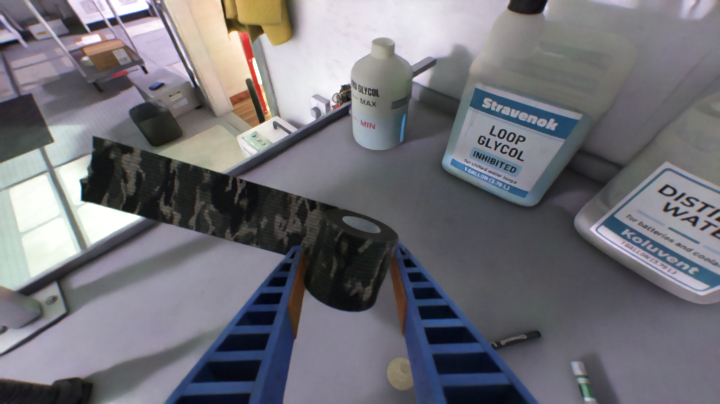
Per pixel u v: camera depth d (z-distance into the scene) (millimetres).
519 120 402
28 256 1460
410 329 95
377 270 112
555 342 357
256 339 89
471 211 494
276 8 830
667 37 387
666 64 401
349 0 729
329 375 340
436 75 672
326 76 979
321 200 519
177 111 2221
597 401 317
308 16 873
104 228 1562
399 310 112
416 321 90
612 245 416
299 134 626
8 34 3119
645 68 418
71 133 2151
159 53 3061
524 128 404
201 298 406
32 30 3313
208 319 387
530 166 435
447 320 90
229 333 88
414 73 589
